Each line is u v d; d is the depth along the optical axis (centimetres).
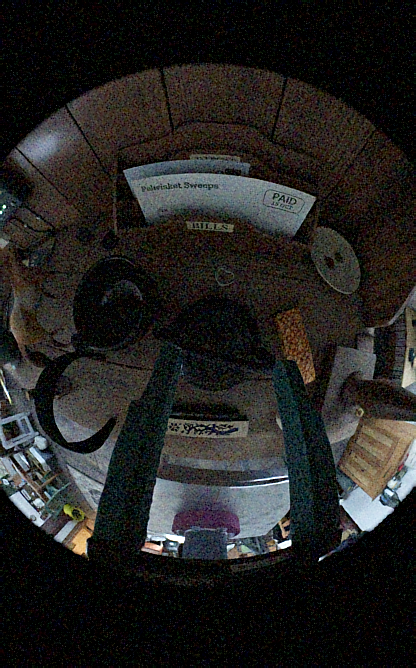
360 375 16.2
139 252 23.0
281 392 7.2
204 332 15.2
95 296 18.9
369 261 18.0
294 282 21.9
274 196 12.5
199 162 11.4
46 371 10.7
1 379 44.7
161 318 22.0
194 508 18.6
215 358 9.1
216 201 14.7
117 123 5.1
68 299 23.0
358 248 20.4
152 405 5.1
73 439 102.7
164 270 22.6
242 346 15.0
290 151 8.8
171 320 22.0
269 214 15.2
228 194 13.5
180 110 5.4
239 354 15.0
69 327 22.5
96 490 93.7
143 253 23.0
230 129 7.7
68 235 24.5
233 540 79.2
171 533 17.0
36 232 20.8
